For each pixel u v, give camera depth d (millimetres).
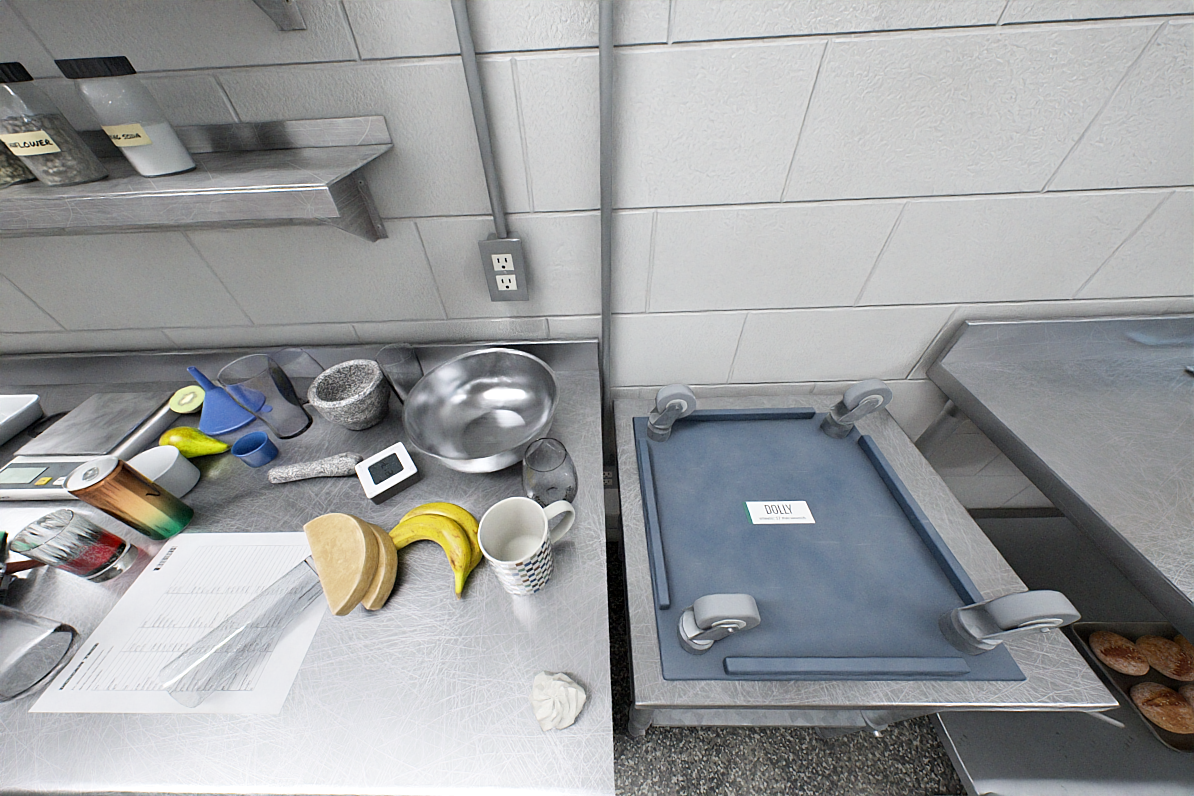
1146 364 776
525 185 604
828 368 857
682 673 501
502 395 761
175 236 664
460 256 685
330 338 812
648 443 779
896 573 579
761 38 484
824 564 593
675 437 787
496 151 572
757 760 1004
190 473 649
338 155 521
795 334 795
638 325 783
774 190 605
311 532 519
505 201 620
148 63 506
